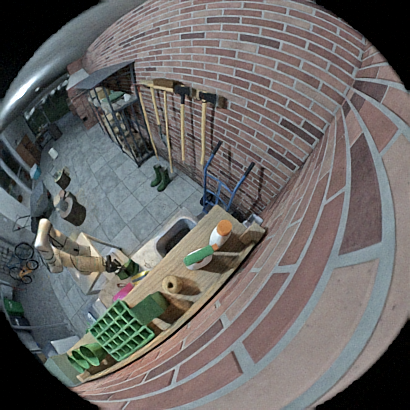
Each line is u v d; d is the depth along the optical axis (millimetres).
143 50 774
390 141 52
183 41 573
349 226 101
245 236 545
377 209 65
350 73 193
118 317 400
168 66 873
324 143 456
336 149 264
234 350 110
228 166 1495
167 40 598
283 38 280
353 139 171
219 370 82
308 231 199
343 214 129
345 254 88
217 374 76
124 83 1456
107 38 624
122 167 2515
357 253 72
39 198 1671
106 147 2802
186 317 389
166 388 73
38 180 2420
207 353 135
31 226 1503
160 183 2363
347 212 122
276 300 145
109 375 173
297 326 77
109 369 205
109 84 1723
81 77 1789
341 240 107
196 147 1630
